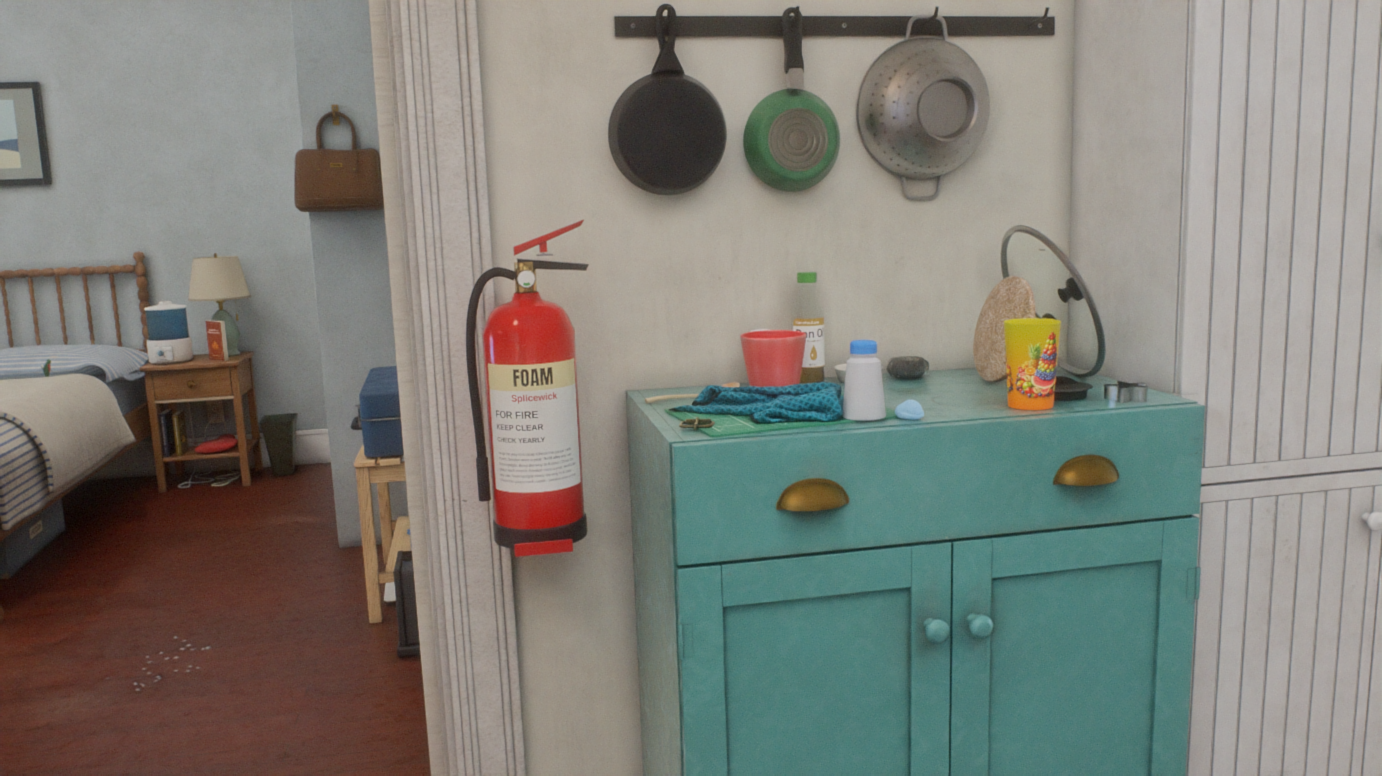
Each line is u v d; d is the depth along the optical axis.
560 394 1.695
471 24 1.710
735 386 1.805
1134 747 1.674
